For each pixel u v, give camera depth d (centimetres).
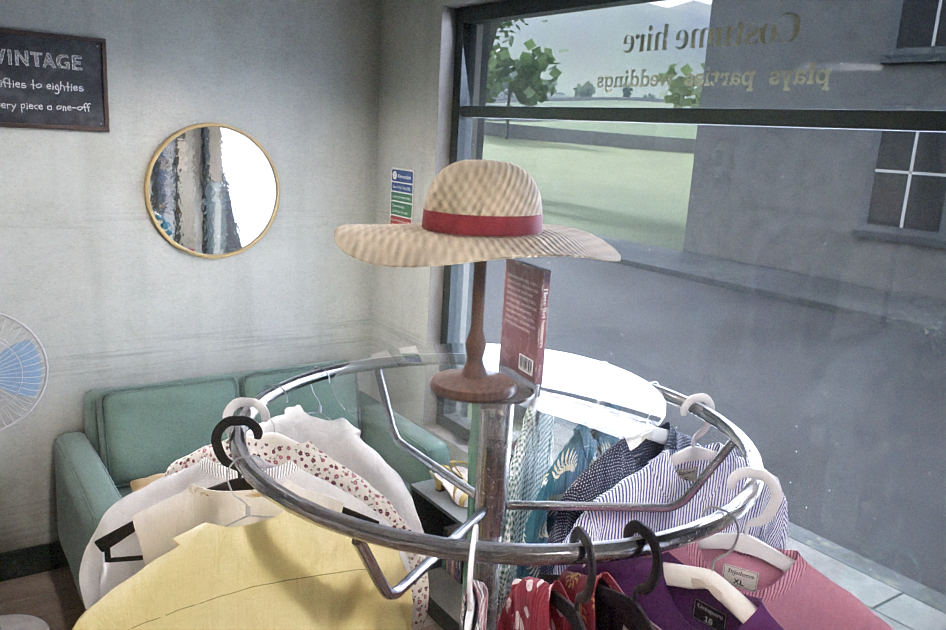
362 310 381.7
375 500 140.2
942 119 174.8
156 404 306.3
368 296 381.9
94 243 308.5
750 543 116.0
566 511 147.2
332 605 122.4
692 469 152.1
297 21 334.4
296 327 364.2
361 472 150.3
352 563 122.9
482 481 131.8
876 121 186.7
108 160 305.0
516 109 295.5
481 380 124.9
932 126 176.6
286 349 363.7
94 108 297.3
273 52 331.6
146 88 307.1
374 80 359.8
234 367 351.5
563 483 155.8
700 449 149.9
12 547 315.4
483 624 107.5
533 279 130.9
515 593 115.6
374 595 125.8
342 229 118.2
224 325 344.9
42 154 292.1
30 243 296.1
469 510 190.6
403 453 331.8
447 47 320.6
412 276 351.5
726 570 119.8
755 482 113.4
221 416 321.2
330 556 120.4
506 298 140.1
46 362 263.6
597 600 107.4
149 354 329.5
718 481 152.2
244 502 112.7
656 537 93.6
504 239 111.9
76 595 309.0
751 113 214.0
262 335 355.7
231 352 349.3
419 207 342.0
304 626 121.0
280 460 143.6
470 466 189.3
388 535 93.4
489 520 132.8
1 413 302.9
